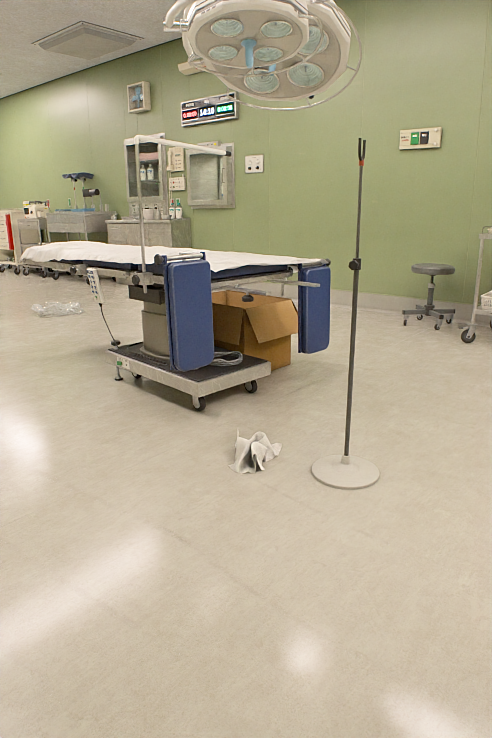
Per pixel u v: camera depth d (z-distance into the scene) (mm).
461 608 1182
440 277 4231
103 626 1142
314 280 2389
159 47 5558
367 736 885
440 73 3832
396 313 4549
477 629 1118
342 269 4800
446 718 913
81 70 6483
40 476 1806
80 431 2179
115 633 1123
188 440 2089
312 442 2062
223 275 2100
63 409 2423
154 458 1938
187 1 2008
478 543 1417
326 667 1033
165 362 2525
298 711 937
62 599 1223
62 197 7420
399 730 894
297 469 1848
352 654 1063
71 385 2758
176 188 5861
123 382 2800
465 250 4049
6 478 1791
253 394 2603
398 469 1838
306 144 4717
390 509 1592
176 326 1881
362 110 4300
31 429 2200
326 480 1744
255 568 1335
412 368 3002
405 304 4483
